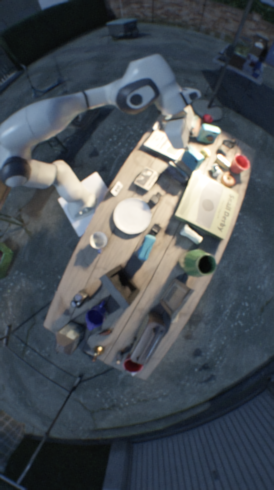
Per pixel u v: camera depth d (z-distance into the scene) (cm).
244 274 150.5
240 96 158.8
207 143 83.0
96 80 171.0
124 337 81.0
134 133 162.1
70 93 171.7
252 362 144.4
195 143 83.4
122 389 151.1
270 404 108.9
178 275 81.1
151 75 21.6
